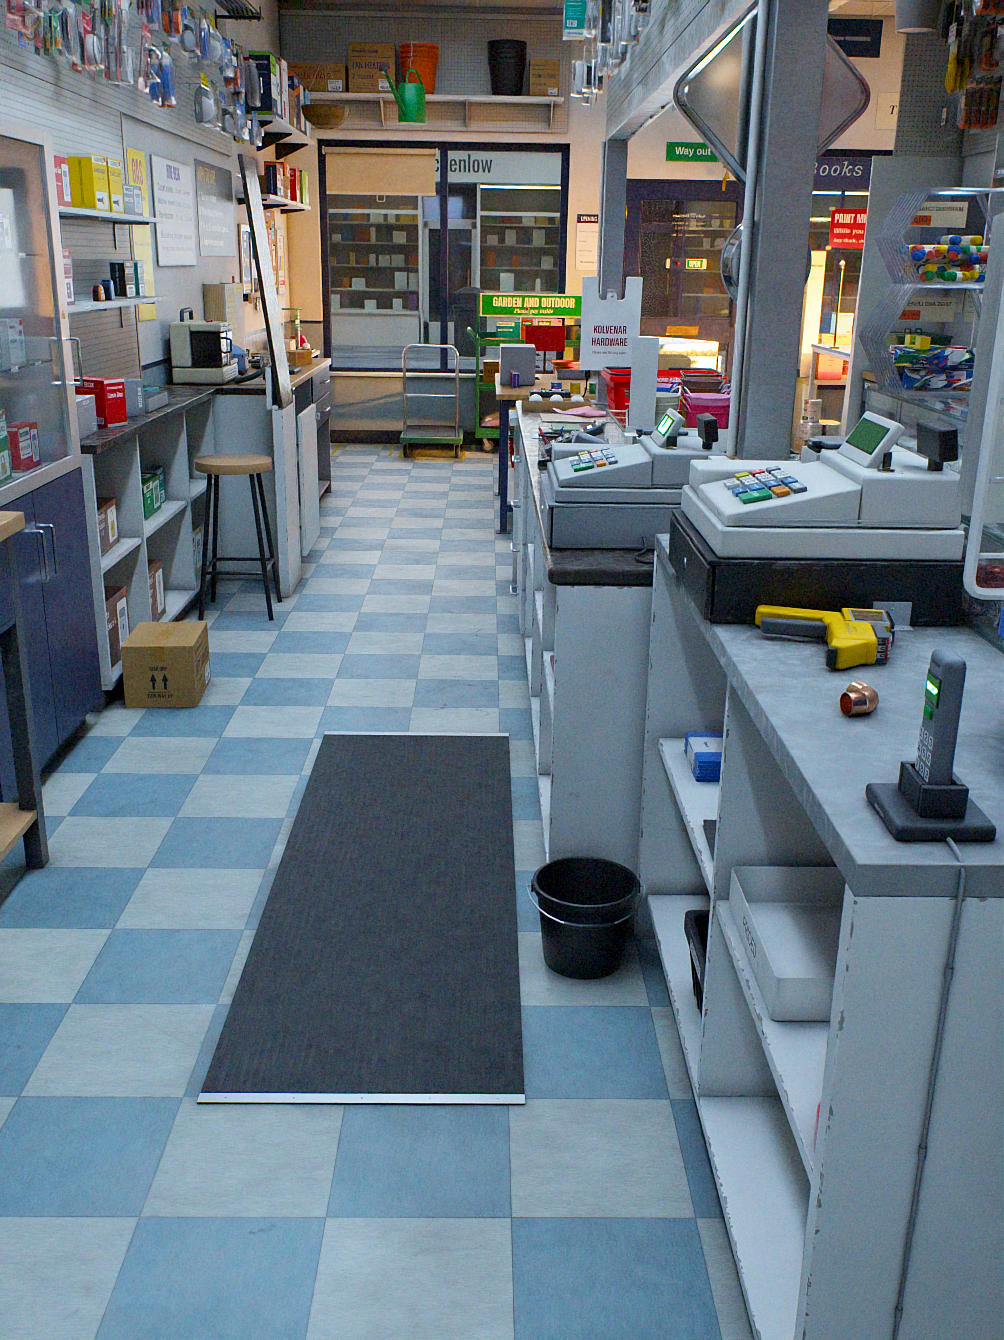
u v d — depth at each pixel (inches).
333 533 273.42
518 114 375.62
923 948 47.01
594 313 215.33
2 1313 71.14
